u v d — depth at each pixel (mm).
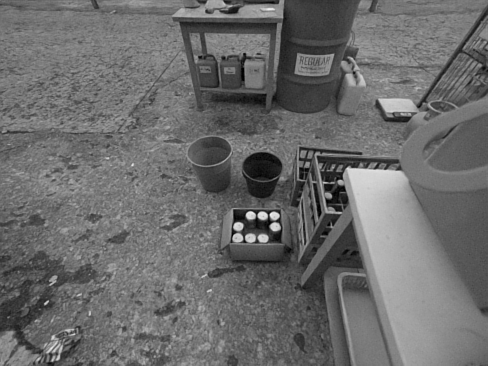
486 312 318
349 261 1057
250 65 1877
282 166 1307
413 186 459
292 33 1637
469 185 225
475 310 320
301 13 1511
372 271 364
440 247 380
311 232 896
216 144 1420
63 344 929
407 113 1915
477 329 305
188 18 1543
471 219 336
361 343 731
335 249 676
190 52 1746
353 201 456
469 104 267
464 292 334
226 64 1879
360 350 719
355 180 482
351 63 2078
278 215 1204
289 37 1672
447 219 375
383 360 704
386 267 358
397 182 476
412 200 445
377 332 750
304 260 1097
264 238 1113
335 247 665
